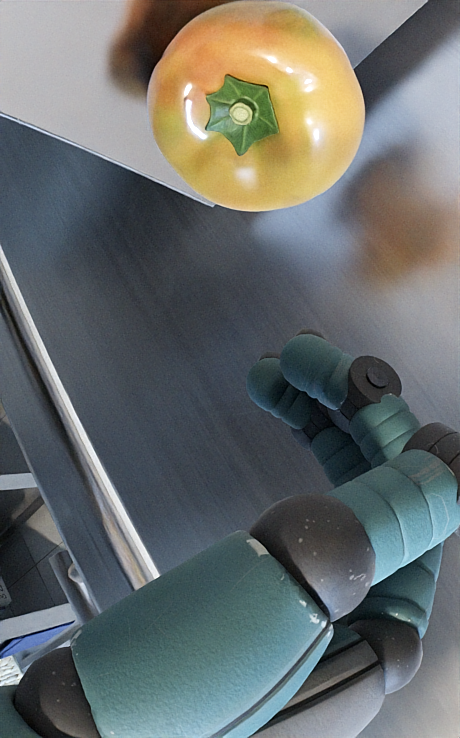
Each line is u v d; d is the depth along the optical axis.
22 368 0.410
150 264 0.352
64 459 0.382
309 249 0.297
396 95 0.274
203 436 0.324
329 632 0.074
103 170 0.380
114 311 0.365
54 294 0.396
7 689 0.073
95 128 0.221
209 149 0.205
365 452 0.120
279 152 0.195
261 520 0.082
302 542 0.076
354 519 0.080
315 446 0.137
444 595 0.248
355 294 0.283
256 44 0.170
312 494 0.084
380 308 0.275
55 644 1.468
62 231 0.396
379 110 0.279
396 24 0.248
